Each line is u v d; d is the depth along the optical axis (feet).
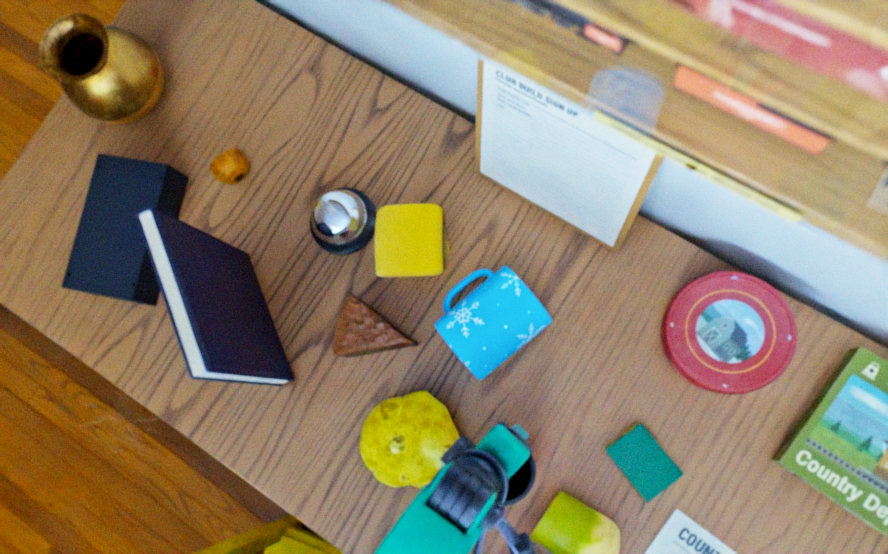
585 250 3.322
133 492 6.100
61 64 3.431
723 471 3.079
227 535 5.914
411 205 3.186
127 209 3.501
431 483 2.240
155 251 2.733
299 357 3.458
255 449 3.419
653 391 3.174
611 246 3.275
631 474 3.060
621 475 3.140
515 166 3.183
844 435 2.922
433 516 2.186
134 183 3.518
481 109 2.967
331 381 3.414
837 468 2.907
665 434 3.138
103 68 3.408
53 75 3.362
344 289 3.478
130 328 3.622
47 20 6.992
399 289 3.434
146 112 3.644
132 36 3.539
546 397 3.243
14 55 6.986
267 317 3.434
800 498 3.017
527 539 2.477
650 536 3.083
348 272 3.488
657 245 3.274
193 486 6.026
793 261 2.911
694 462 3.102
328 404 3.398
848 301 2.974
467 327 3.035
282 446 3.401
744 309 2.980
